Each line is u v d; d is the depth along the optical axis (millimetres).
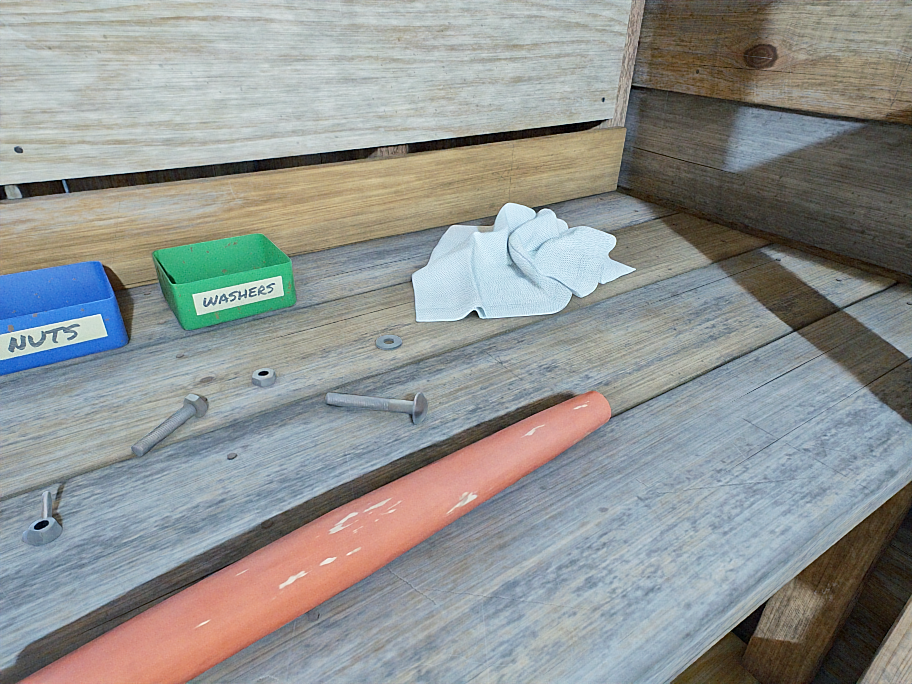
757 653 950
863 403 496
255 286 586
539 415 418
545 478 408
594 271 659
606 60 897
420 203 810
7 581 332
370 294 651
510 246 694
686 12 867
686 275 719
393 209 789
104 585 330
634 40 927
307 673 289
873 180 732
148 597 324
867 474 422
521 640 306
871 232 745
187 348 544
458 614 317
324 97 681
